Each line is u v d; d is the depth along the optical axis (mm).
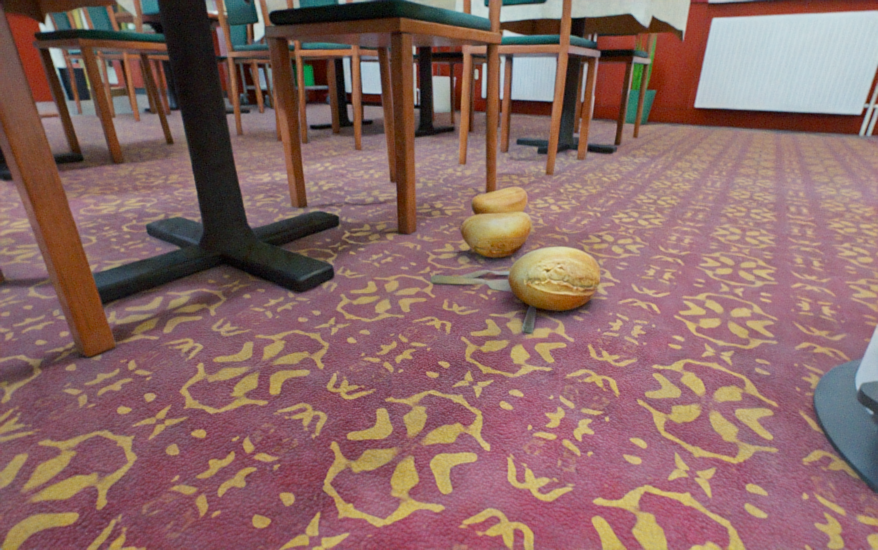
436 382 543
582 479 415
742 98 3306
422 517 377
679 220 1178
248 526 368
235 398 512
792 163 2009
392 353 598
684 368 577
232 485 404
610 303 740
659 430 475
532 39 1614
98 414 485
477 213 1080
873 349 494
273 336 633
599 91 3935
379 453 440
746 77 3254
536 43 1614
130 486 402
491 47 1170
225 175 828
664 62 3601
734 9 3260
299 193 1215
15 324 653
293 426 472
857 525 376
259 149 2161
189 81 753
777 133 3127
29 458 429
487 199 1064
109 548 349
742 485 412
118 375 547
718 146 2482
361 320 677
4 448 440
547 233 1065
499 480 413
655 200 1367
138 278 742
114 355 585
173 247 946
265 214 1175
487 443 454
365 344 617
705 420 489
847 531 371
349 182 1534
